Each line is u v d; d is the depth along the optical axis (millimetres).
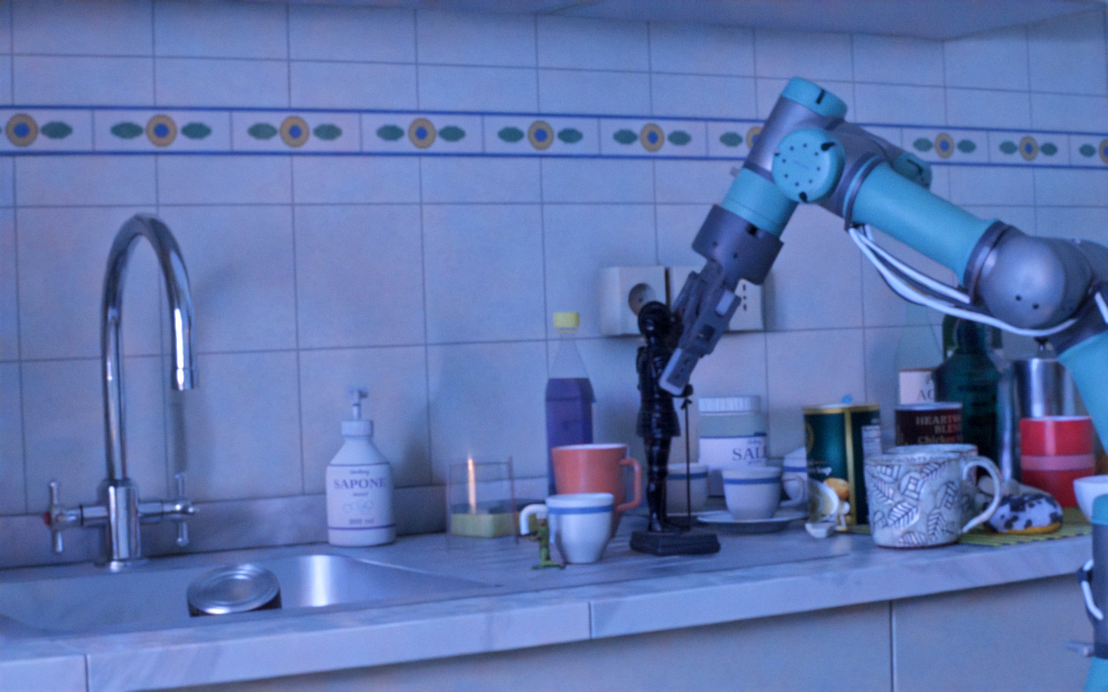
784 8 2310
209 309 2096
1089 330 1697
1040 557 1857
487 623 1563
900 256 2564
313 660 1488
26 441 1995
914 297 1688
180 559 1998
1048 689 1918
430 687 1582
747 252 1860
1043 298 1625
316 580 2002
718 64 2423
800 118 1856
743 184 1870
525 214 2288
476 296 2256
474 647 1557
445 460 2235
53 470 2009
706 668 1714
